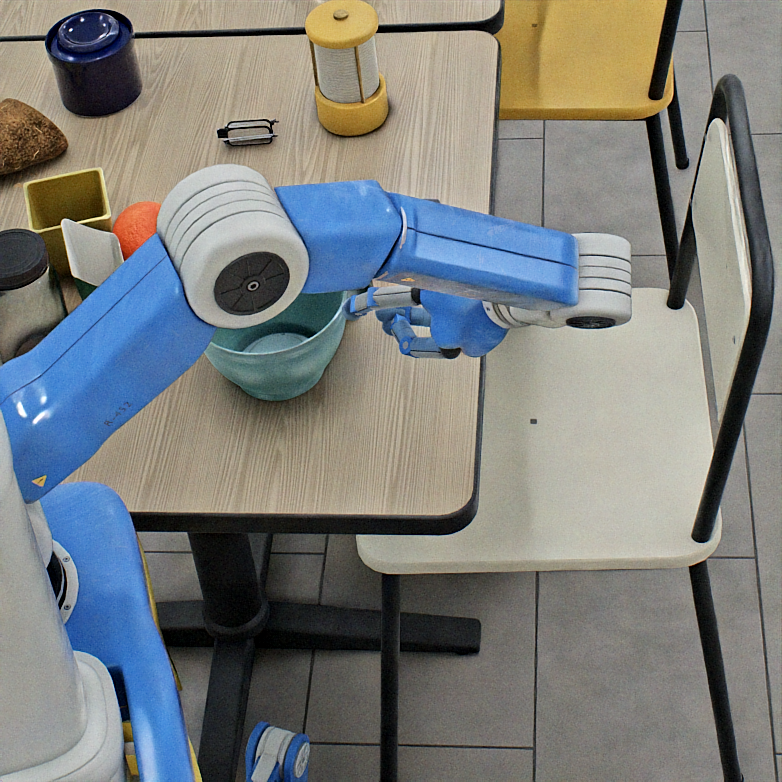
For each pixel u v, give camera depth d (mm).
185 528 1815
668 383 2251
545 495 2143
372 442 1849
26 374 1455
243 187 1430
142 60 2372
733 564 2592
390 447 1841
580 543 2082
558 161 3277
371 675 2513
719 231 2105
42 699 1348
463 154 2170
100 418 1443
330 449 1847
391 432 1856
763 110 3327
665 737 2398
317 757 2426
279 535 2709
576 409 2242
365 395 1897
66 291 2059
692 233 2260
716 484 2000
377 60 2323
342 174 2164
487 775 2382
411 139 2200
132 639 1528
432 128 2211
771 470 2710
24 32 2445
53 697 1355
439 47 2331
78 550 1600
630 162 3256
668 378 2257
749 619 2521
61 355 1445
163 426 1892
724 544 2619
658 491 2130
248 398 1910
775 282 2999
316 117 2249
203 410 1904
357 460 1833
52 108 2314
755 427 2775
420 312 1787
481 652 2523
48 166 2228
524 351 2319
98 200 2100
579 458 2183
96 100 2274
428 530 1782
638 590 2574
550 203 3196
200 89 2314
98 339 1428
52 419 1425
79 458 1451
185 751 1460
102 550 1599
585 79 2716
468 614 2572
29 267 1878
